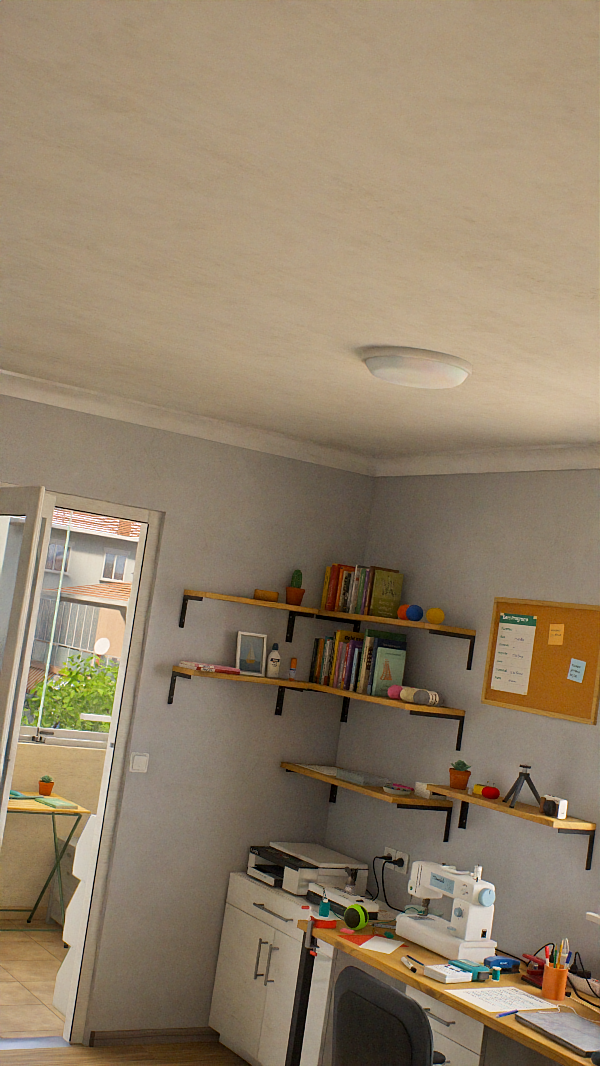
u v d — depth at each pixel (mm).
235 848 5711
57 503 5297
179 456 5542
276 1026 5193
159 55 1965
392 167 2291
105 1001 5407
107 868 5434
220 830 5671
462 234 2605
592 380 3757
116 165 2490
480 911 4553
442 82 1917
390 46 1824
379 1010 3278
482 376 3918
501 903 4918
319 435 5589
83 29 1912
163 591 5513
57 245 3128
